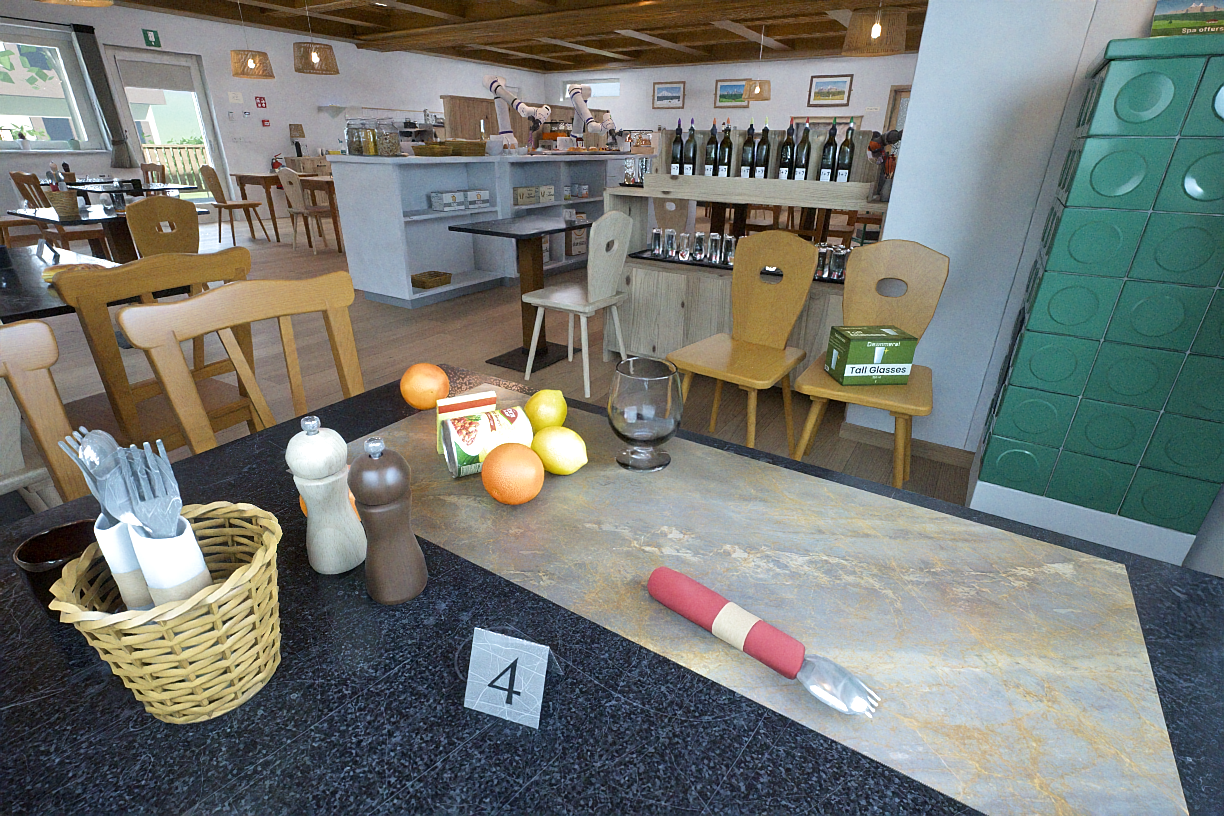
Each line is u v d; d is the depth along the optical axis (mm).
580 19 7425
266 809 380
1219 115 1301
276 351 3453
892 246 1975
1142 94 1355
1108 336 1541
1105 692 470
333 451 546
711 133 2656
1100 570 607
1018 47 1819
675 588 533
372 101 10106
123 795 387
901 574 597
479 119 7739
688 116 12023
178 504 394
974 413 2242
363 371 3177
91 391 2875
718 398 2449
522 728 435
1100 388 1588
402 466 515
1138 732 438
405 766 407
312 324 3965
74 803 382
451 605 549
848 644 512
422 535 644
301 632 516
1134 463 1605
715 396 2451
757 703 457
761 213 10868
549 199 5205
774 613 545
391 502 517
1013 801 391
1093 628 533
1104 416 1601
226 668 426
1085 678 483
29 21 6505
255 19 8089
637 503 708
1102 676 485
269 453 808
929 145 2026
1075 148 1611
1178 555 1623
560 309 2853
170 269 1404
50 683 465
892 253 1979
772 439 2512
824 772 408
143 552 380
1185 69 1307
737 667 488
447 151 4256
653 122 12459
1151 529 1636
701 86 11684
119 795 387
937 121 1991
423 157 4046
